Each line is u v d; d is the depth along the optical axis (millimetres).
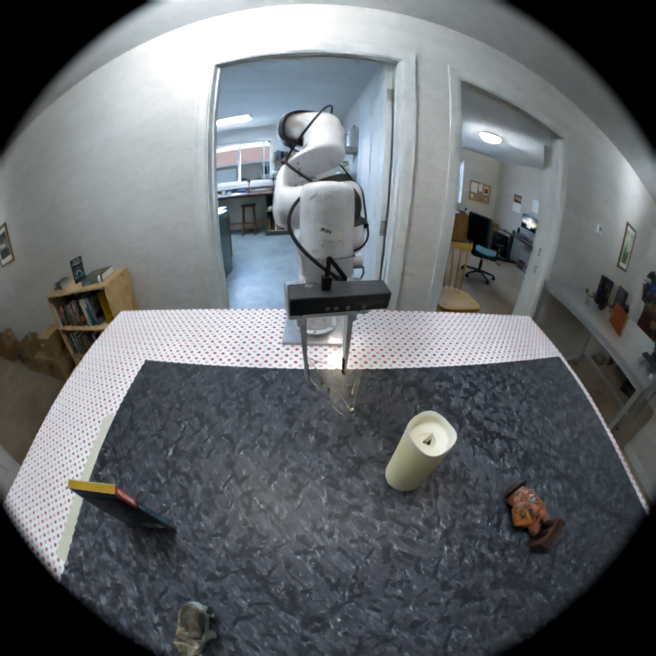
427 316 855
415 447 302
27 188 582
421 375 621
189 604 133
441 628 121
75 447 320
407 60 638
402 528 312
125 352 634
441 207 1134
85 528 174
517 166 3781
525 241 3610
